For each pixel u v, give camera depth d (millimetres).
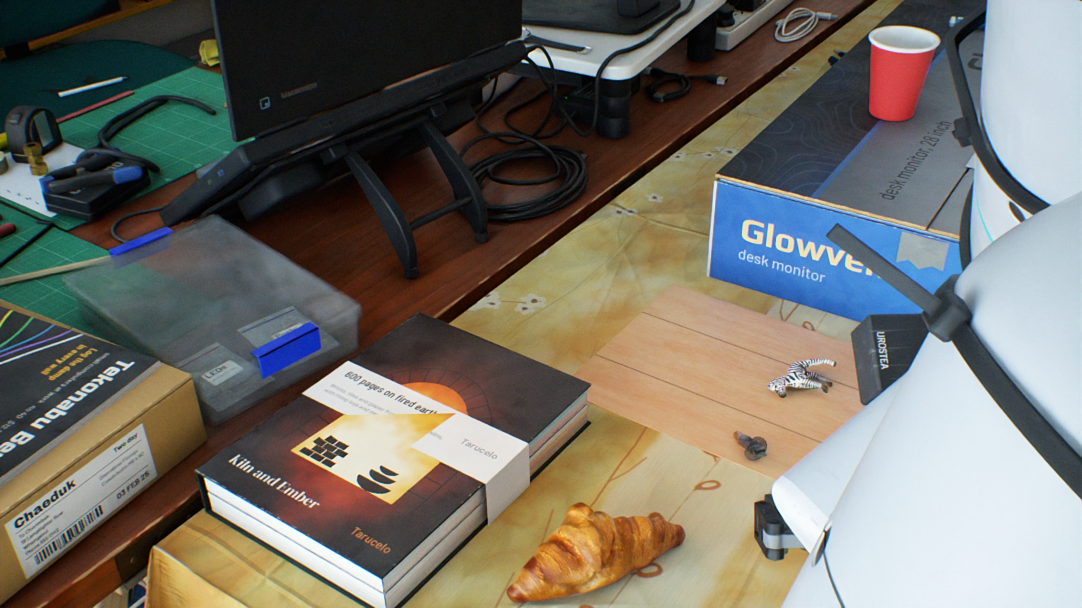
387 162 1528
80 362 1002
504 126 1621
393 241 1267
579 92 1644
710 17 1776
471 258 1315
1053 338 150
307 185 1248
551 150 1527
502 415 1008
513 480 974
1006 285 163
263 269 1299
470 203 1323
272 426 999
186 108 1679
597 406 1096
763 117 1656
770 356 1160
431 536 896
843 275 1192
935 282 1138
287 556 932
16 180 1485
